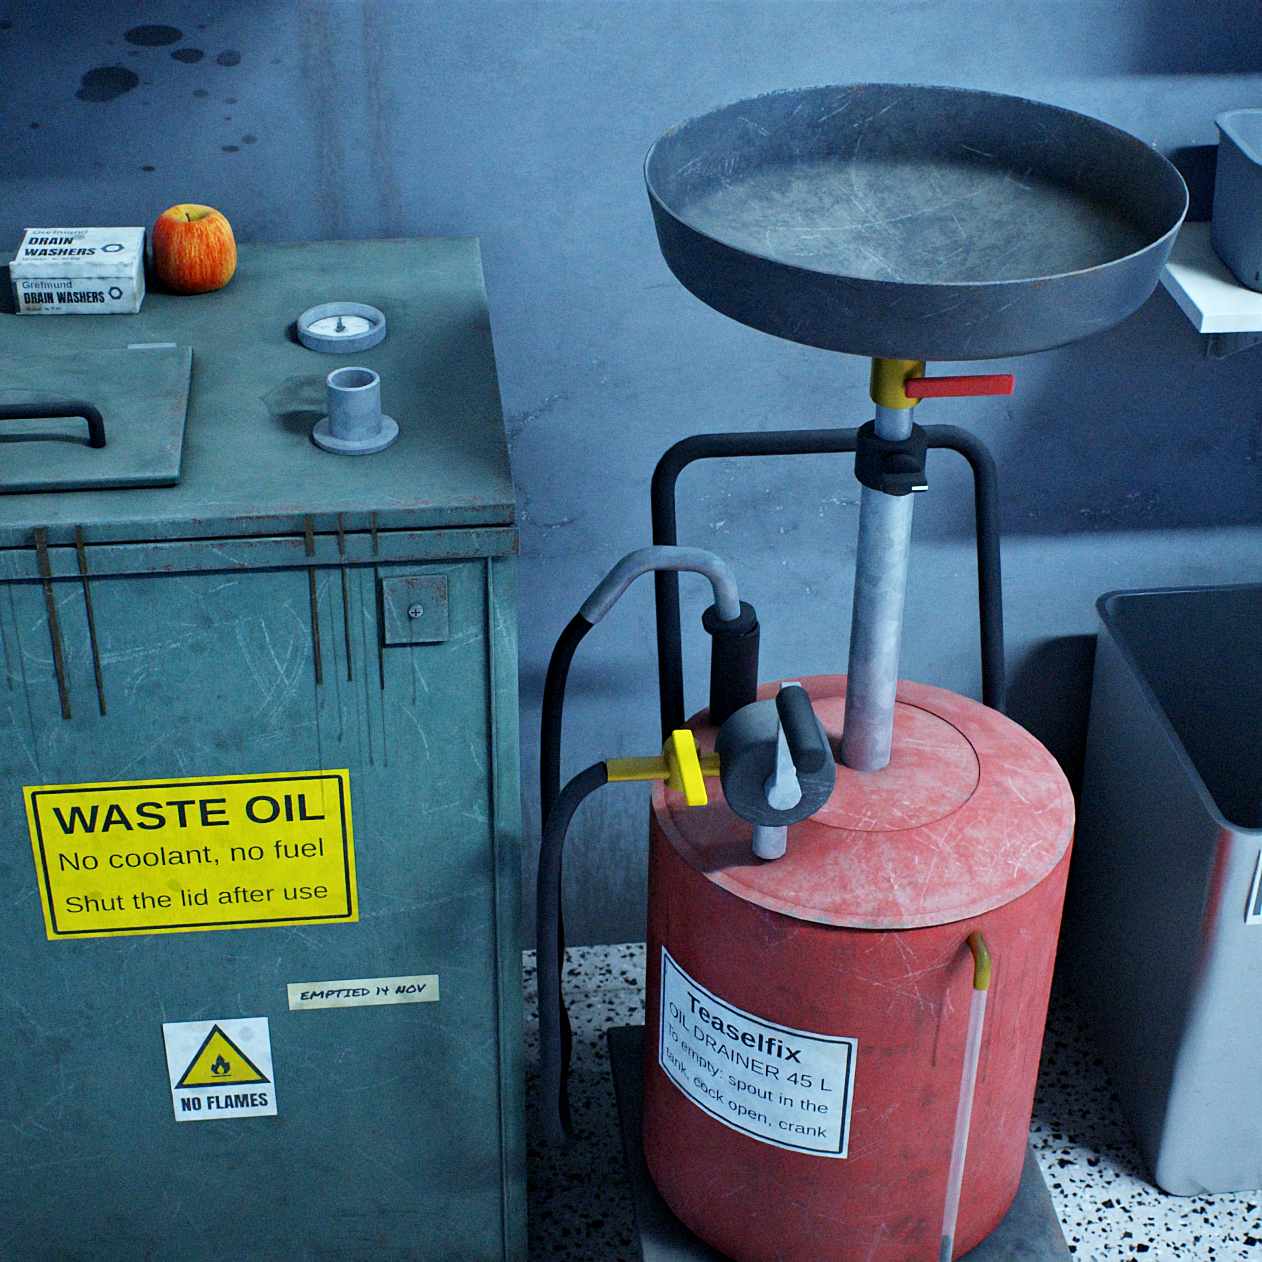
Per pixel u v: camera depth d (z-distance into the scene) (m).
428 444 1.793
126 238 2.008
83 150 2.092
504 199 2.167
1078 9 2.130
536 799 2.558
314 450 1.782
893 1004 1.858
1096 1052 2.542
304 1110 2.028
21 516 1.688
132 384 1.848
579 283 2.223
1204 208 2.257
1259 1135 2.315
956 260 1.769
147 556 1.700
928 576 2.457
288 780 1.830
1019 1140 2.071
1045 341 1.549
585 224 2.190
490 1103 2.050
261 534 1.706
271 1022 1.968
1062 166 1.796
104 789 1.814
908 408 1.755
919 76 2.148
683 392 2.301
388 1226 2.121
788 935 1.837
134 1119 2.011
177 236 1.990
